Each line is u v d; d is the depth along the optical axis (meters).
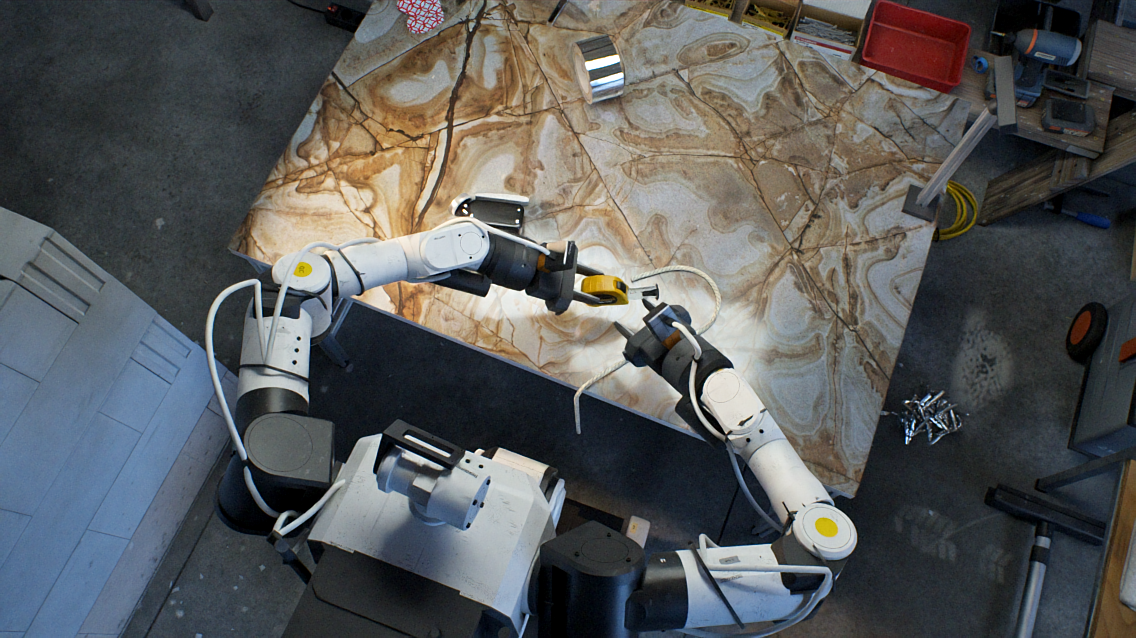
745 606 1.054
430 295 1.649
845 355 1.617
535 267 1.437
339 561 1.026
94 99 2.693
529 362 1.607
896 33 2.296
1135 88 2.250
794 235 1.699
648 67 1.826
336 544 1.036
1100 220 2.551
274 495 1.081
